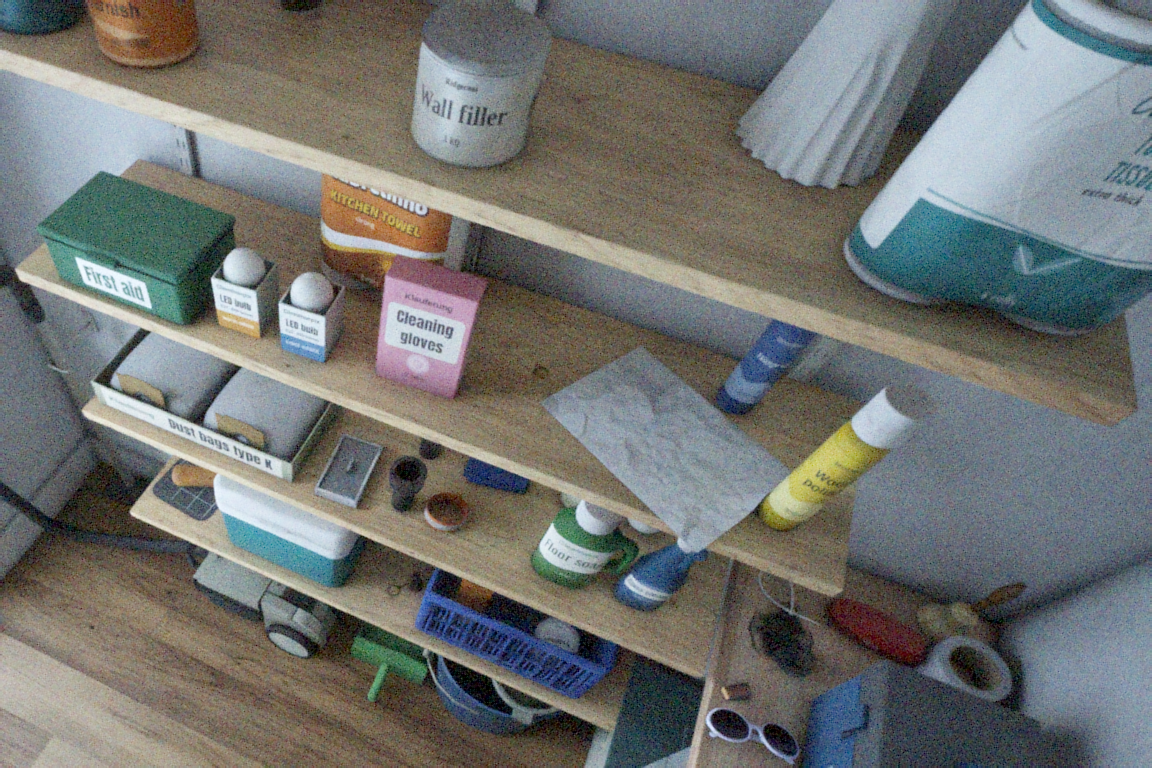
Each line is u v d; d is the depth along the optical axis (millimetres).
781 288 571
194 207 975
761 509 850
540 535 1218
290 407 1260
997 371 539
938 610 1164
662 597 1093
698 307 968
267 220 1108
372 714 1937
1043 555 1046
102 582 2110
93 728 1890
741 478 883
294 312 896
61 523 2208
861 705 952
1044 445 911
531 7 769
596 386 953
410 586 1564
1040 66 432
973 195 490
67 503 2247
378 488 1255
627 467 885
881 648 1129
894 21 550
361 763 1869
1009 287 533
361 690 1971
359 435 1315
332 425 1325
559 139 668
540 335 1000
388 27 765
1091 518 965
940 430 958
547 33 587
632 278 977
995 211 490
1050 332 550
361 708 1945
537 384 952
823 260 591
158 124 1122
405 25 769
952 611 1137
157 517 1650
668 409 937
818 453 754
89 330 1725
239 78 701
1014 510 1007
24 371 1845
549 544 1097
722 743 1066
